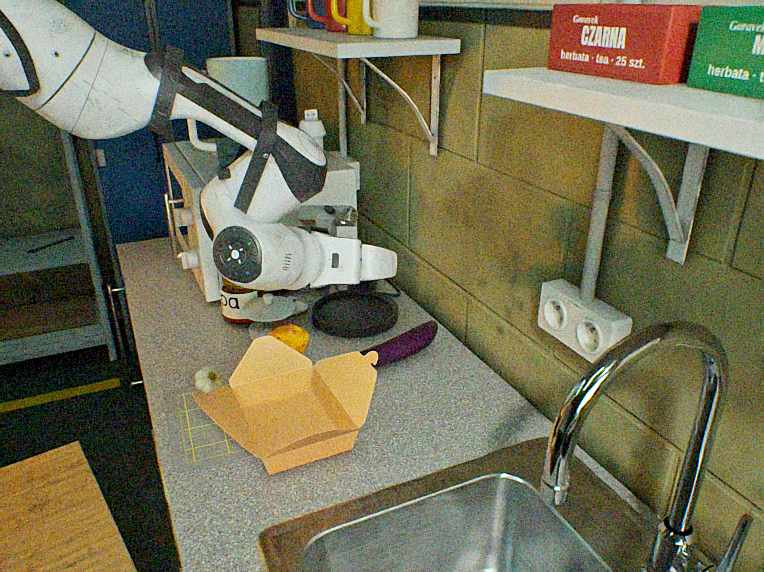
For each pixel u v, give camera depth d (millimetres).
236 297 1261
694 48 495
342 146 1599
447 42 1027
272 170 770
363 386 965
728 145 395
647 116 448
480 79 1023
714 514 747
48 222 2904
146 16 2292
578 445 963
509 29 932
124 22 2270
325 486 868
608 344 814
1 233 2839
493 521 913
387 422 997
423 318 1315
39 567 809
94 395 2611
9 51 601
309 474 890
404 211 1378
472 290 1171
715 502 742
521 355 1061
